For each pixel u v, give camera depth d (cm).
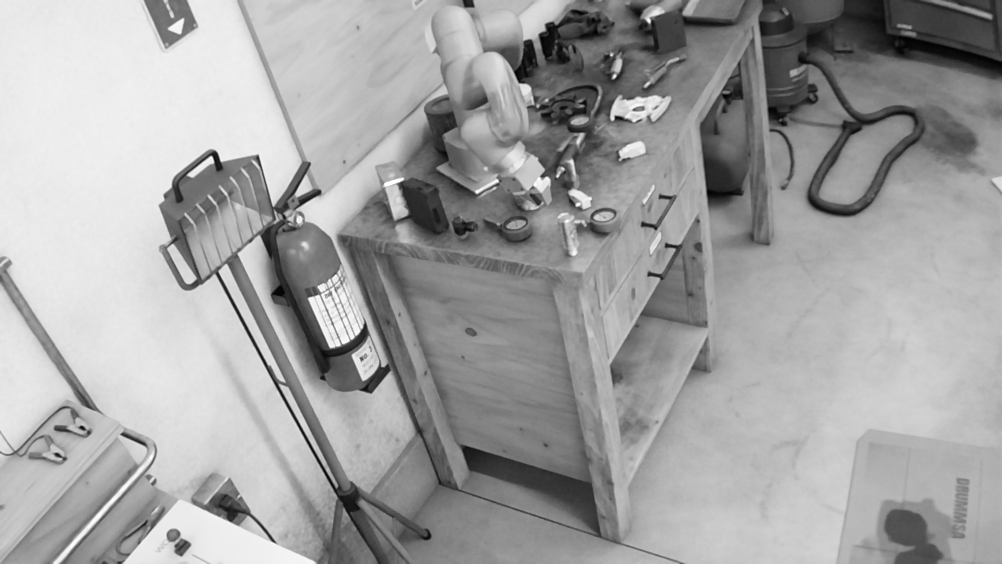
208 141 165.7
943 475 195.9
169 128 157.8
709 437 234.6
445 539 238.7
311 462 210.7
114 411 161.9
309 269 176.2
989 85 313.2
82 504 139.6
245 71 168.8
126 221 155.1
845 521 199.2
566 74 223.0
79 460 135.6
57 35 134.7
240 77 168.1
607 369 184.8
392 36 197.9
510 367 203.9
